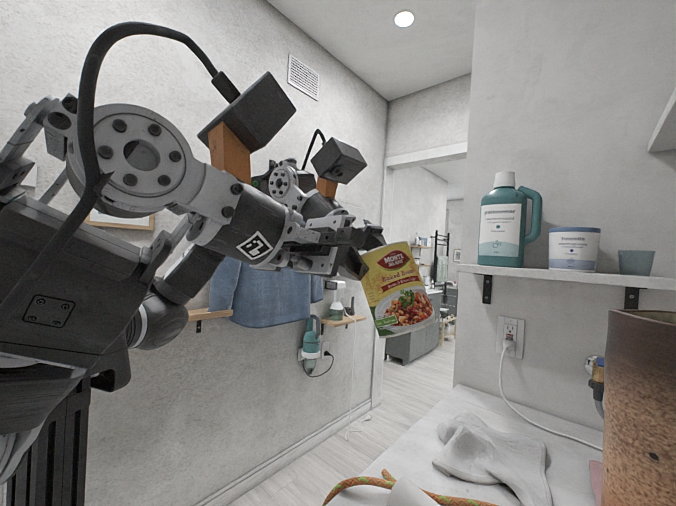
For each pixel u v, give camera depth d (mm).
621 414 215
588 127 761
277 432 1686
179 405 1264
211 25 1288
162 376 1207
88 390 432
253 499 1496
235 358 1458
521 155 860
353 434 2077
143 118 148
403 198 3728
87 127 126
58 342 165
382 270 333
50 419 389
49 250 128
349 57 1891
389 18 1560
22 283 125
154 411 1191
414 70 1986
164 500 1237
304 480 1638
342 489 497
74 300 158
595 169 750
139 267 184
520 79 867
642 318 205
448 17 1532
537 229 757
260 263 222
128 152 145
